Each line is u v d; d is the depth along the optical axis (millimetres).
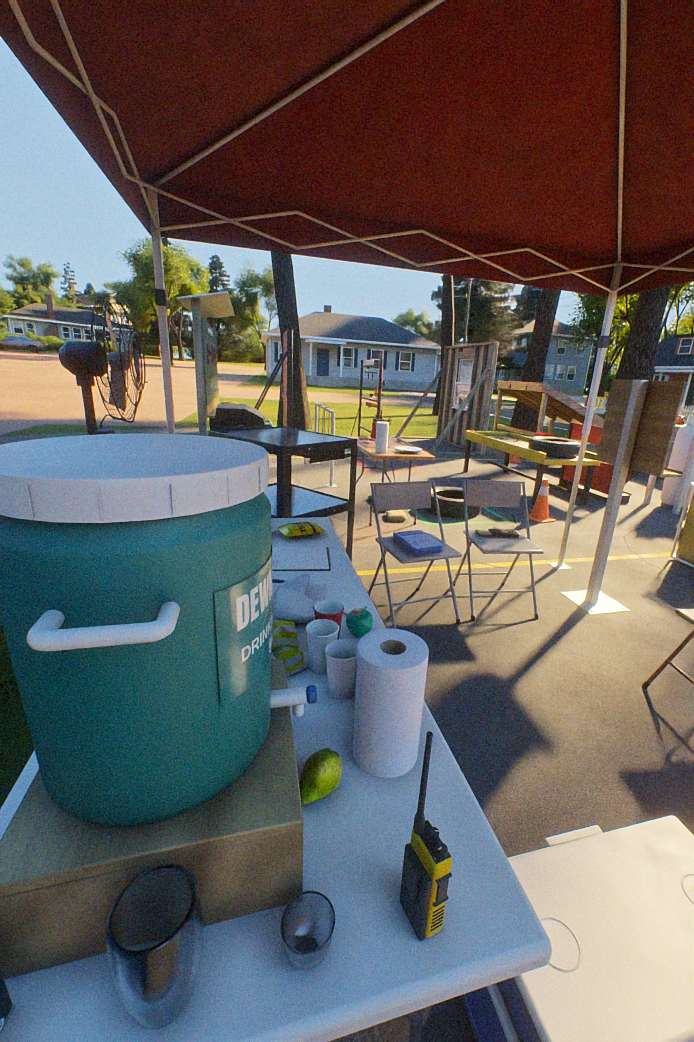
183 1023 486
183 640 468
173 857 519
